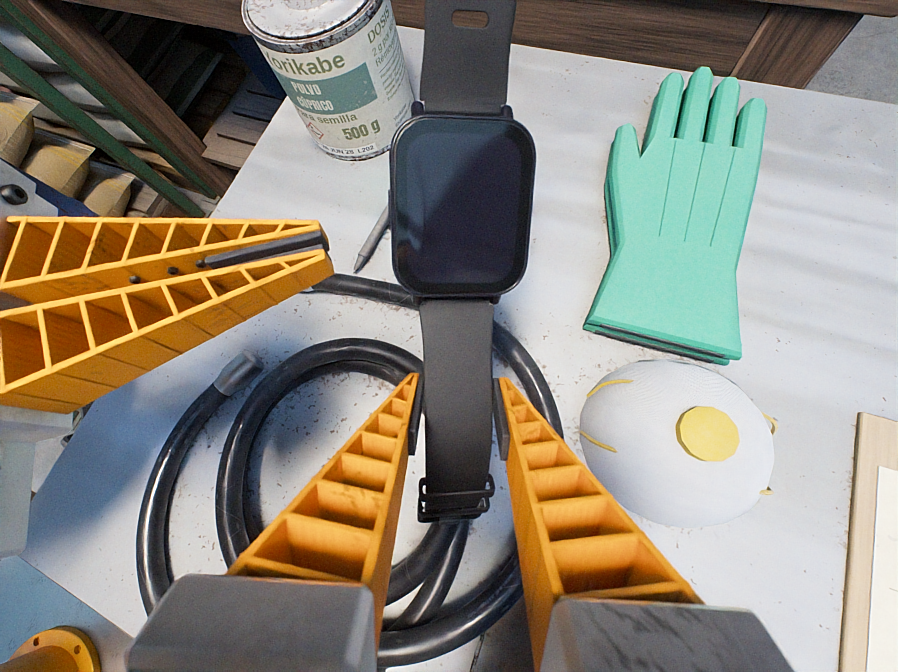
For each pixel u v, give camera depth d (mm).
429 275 114
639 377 251
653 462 227
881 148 314
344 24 275
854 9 329
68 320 104
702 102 317
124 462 321
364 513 79
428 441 124
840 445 256
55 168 1065
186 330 103
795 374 272
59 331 100
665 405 230
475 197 109
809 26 354
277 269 107
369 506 78
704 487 218
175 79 1305
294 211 376
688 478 219
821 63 375
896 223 294
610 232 315
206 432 319
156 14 676
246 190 393
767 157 325
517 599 233
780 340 280
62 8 832
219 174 1302
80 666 435
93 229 110
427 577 246
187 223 108
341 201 372
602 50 445
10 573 488
